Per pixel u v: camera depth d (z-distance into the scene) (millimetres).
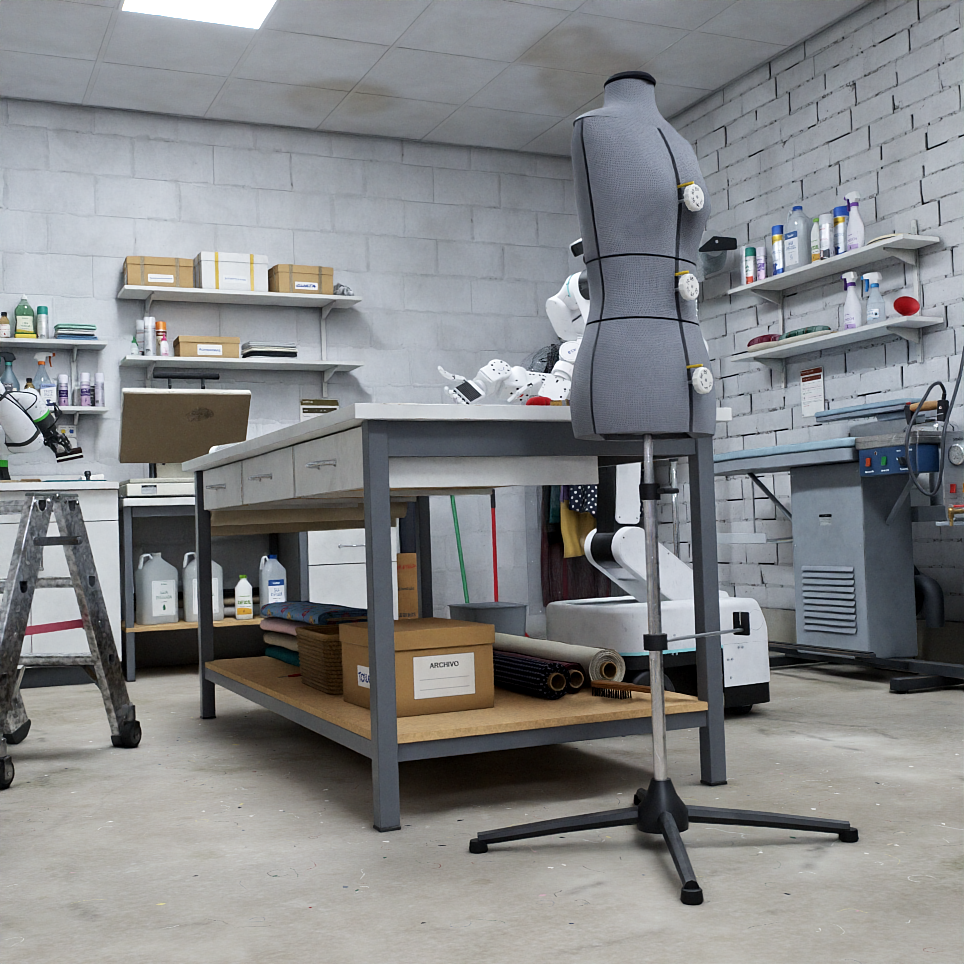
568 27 5342
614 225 2309
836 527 4705
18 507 3428
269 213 6463
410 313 6763
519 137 6824
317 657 3346
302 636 3492
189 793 3029
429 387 6789
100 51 5427
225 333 6338
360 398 6622
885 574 4602
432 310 6818
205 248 6316
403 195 6779
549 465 2824
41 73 5659
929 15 4884
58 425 5947
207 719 4259
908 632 4635
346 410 2609
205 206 6326
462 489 3386
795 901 2011
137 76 5737
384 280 6710
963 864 2190
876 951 1768
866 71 5216
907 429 4223
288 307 6482
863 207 5248
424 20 5218
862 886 2081
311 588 5839
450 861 2326
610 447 2849
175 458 5980
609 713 2806
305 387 6500
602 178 2307
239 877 2265
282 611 4070
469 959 1792
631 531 3877
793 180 5669
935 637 4893
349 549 5925
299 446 3149
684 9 5195
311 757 3463
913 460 4218
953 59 4776
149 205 6210
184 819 2750
